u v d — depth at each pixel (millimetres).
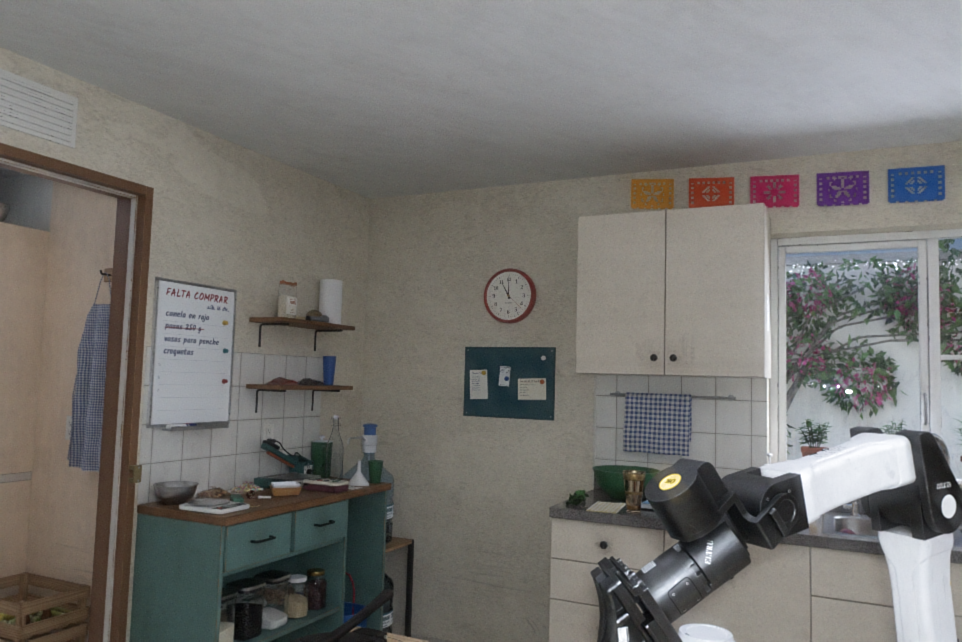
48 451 3625
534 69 2395
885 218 3048
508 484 3686
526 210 3762
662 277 3102
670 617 716
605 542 2823
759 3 1944
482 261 3849
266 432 3410
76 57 2403
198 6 2045
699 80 2444
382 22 2107
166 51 2339
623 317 3161
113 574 2731
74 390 3474
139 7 2060
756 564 2608
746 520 735
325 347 3820
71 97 2550
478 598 3708
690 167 3415
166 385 2896
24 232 3637
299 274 3639
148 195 2834
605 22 2070
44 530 3592
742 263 2966
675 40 2166
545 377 3639
